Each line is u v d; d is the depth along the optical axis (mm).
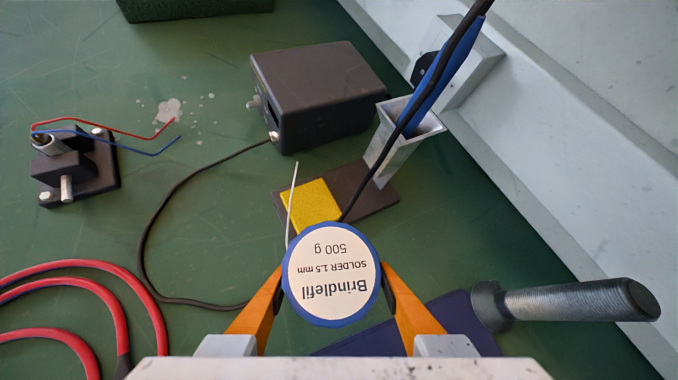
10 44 342
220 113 345
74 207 253
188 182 287
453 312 263
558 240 310
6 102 298
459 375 52
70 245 236
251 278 249
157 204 269
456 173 365
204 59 394
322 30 492
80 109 311
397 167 256
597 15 219
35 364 193
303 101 260
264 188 300
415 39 361
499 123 294
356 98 282
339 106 280
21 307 208
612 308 168
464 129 376
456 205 336
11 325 201
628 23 205
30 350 196
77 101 316
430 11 325
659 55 197
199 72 378
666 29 190
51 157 235
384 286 114
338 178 309
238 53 415
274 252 265
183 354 211
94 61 353
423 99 129
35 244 232
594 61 230
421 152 374
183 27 424
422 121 212
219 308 227
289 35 465
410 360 56
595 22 221
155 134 306
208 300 233
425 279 278
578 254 296
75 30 377
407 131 201
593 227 247
